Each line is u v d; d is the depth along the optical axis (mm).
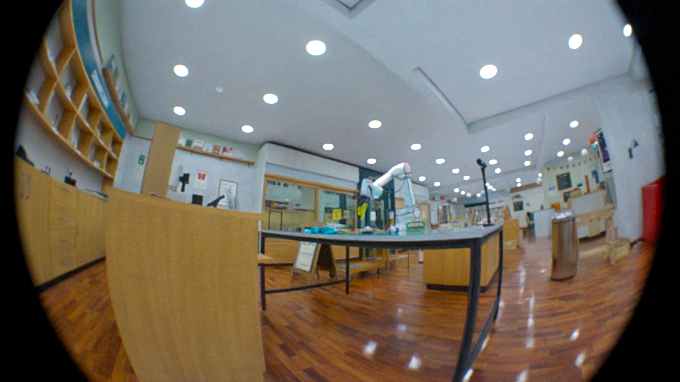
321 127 4057
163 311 446
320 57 2262
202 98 2833
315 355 939
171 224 579
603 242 1092
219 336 559
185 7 1201
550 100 1779
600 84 887
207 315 564
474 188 10248
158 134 637
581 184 3945
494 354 600
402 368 749
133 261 429
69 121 551
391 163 6192
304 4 1096
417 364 761
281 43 2001
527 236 5320
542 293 1044
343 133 4312
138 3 817
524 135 3737
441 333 1078
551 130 2895
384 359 873
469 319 463
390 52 1549
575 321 361
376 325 1395
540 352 370
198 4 1231
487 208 872
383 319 1509
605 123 926
